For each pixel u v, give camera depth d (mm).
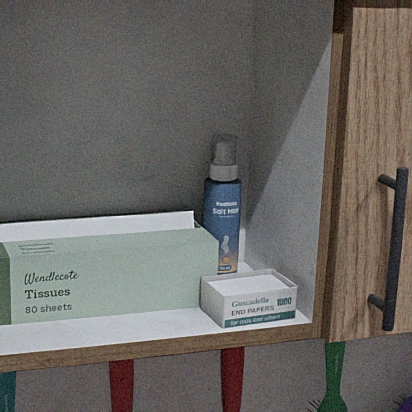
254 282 1101
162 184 1190
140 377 1261
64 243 1073
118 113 1149
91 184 1162
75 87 1124
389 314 1033
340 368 1287
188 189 1203
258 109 1182
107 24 1116
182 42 1150
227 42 1167
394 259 1017
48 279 1046
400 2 988
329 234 1055
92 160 1154
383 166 1033
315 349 1334
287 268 1133
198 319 1079
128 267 1071
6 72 1094
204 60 1164
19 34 1087
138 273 1077
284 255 1139
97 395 1248
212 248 1097
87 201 1166
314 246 1065
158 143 1174
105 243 1078
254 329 1060
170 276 1090
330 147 1030
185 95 1169
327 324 1071
